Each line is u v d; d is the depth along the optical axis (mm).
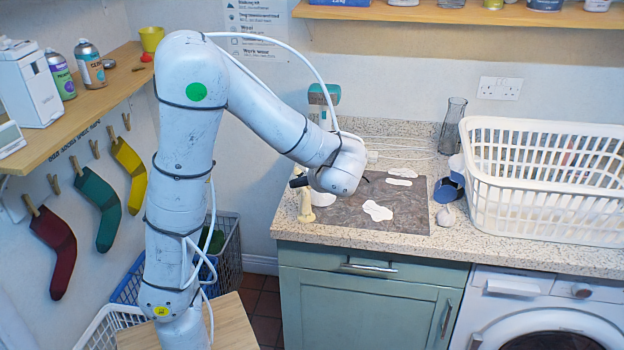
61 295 1348
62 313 1431
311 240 1238
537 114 1554
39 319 1332
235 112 641
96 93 1239
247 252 2240
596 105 1499
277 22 1536
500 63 1478
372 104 1648
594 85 1463
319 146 673
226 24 1574
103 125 1525
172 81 510
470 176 1216
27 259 1264
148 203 639
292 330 1580
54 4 1275
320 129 686
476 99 1564
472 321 1372
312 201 1319
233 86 617
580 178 1358
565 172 1359
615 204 1287
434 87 1567
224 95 546
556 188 1030
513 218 1145
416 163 1523
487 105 1569
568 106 1518
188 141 563
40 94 1035
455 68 1515
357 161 729
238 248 2106
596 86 1464
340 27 1507
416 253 1194
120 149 1601
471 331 1400
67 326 1461
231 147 1882
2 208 1159
